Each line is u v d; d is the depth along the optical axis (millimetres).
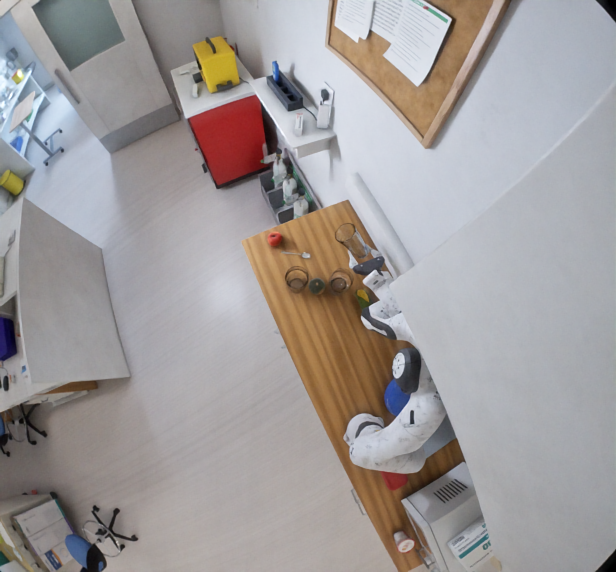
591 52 131
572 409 186
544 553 193
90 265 1936
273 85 1142
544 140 325
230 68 1313
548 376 222
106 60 1515
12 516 842
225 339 2030
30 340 1024
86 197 2381
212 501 1689
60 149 2528
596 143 100
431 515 748
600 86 157
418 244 917
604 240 124
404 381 617
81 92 1647
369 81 685
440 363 480
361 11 510
